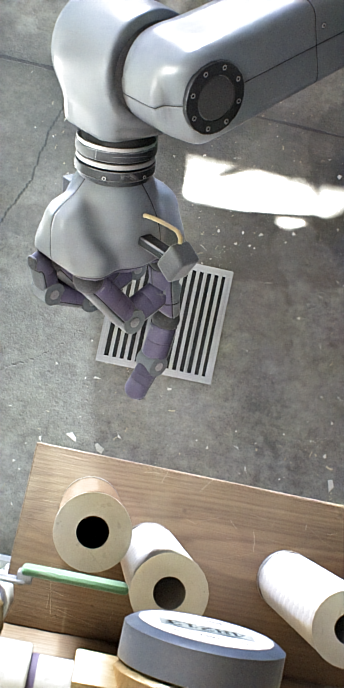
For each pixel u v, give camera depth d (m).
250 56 0.606
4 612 0.675
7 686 0.473
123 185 0.693
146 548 0.843
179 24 0.612
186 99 0.589
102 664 0.492
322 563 1.034
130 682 0.473
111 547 0.769
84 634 1.005
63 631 1.003
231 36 0.595
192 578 0.773
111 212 0.695
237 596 1.022
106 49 0.620
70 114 0.685
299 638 1.024
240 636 0.501
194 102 0.593
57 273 0.745
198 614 0.771
